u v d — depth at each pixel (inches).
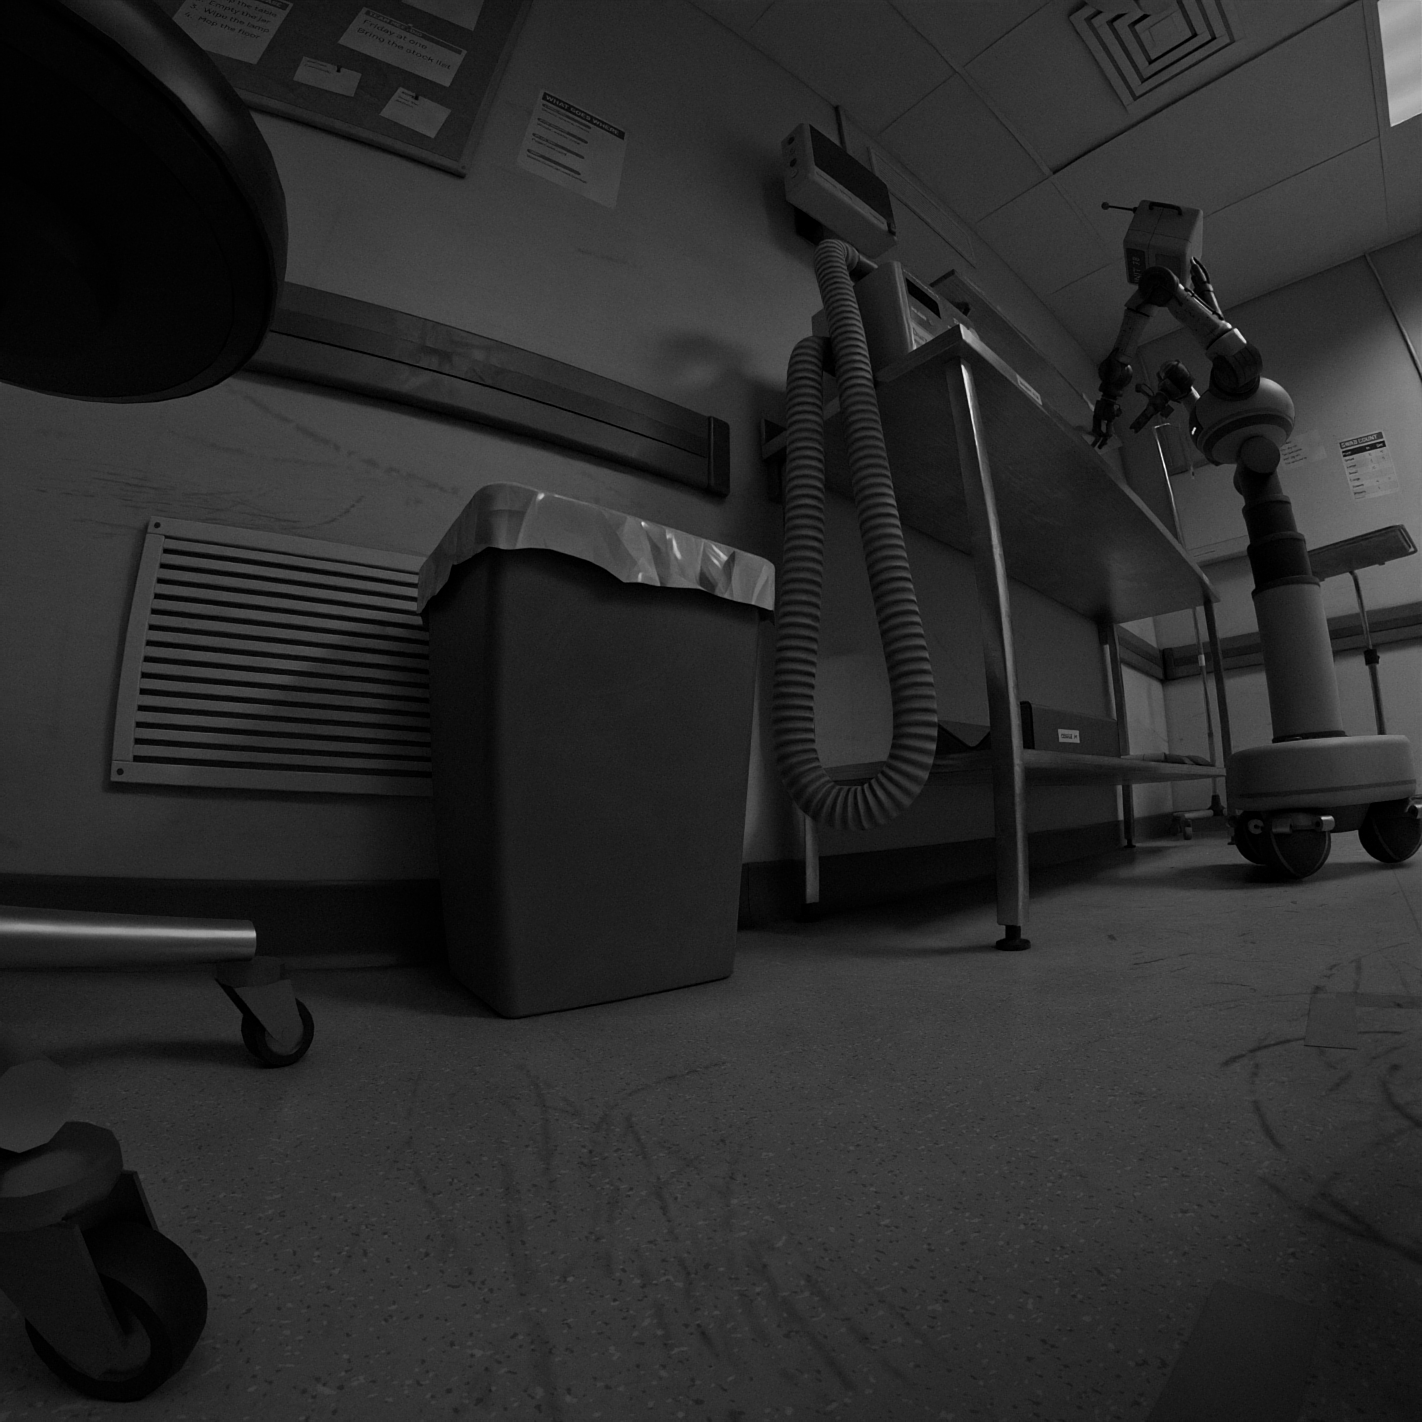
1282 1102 9.81
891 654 31.89
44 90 4.98
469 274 31.51
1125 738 80.19
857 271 40.67
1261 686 89.77
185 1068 11.78
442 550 23.02
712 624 25.79
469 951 21.56
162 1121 9.17
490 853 19.54
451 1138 11.06
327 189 25.86
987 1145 10.76
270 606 23.97
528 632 20.49
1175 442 101.87
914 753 30.59
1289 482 85.13
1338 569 68.20
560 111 36.50
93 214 7.39
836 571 48.33
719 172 46.87
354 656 26.25
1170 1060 13.21
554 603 21.16
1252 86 49.11
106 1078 10.16
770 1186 9.94
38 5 4.04
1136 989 19.39
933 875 51.25
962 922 35.88
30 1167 3.73
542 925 20.21
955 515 52.63
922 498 49.75
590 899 21.49
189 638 21.56
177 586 21.31
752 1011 20.93
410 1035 16.89
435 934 27.20
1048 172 70.56
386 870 26.41
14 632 16.89
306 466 25.54
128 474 20.13
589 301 36.80
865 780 37.46
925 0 47.80
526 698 20.36
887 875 47.56
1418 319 64.09
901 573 32.19
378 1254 7.04
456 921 22.74
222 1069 12.24
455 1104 12.68
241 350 12.80
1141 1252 6.72
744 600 26.30
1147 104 56.37
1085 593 71.44
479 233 32.01
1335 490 78.82
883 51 55.11
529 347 33.79
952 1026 18.17
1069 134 63.93
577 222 36.74
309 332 24.81
